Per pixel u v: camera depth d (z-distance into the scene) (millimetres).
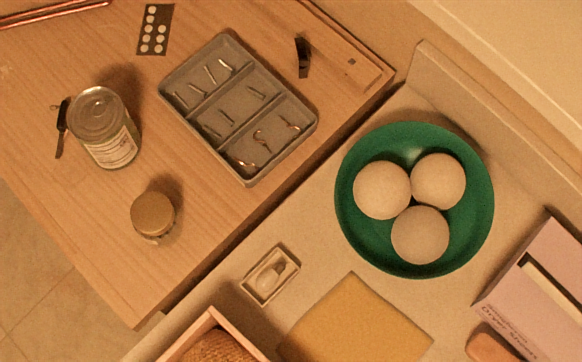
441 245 775
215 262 923
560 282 747
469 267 831
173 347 709
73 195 875
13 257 1763
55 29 960
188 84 918
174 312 816
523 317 735
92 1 974
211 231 859
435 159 801
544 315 735
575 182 761
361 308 815
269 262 833
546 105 351
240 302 820
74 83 929
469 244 807
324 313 813
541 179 809
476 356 762
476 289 822
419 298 819
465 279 826
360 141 824
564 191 783
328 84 924
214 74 925
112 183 880
